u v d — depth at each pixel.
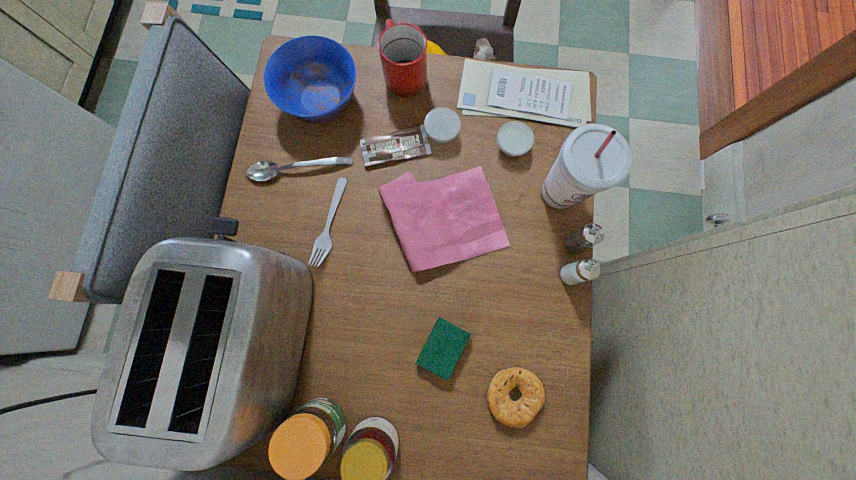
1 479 0.499
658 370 0.626
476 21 1.090
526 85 0.705
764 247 0.451
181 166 0.567
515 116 0.694
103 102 1.502
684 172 1.495
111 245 0.479
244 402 0.422
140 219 0.511
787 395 0.402
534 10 1.644
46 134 1.088
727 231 0.511
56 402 0.826
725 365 0.489
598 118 1.538
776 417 0.411
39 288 1.118
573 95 0.706
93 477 0.531
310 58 0.681
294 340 0.546
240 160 0.669
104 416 0.401
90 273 0.460
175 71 0.549
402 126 0.691
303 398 0.586
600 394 0.816
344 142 0.681
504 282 0.633
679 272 0.601
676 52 1.615
